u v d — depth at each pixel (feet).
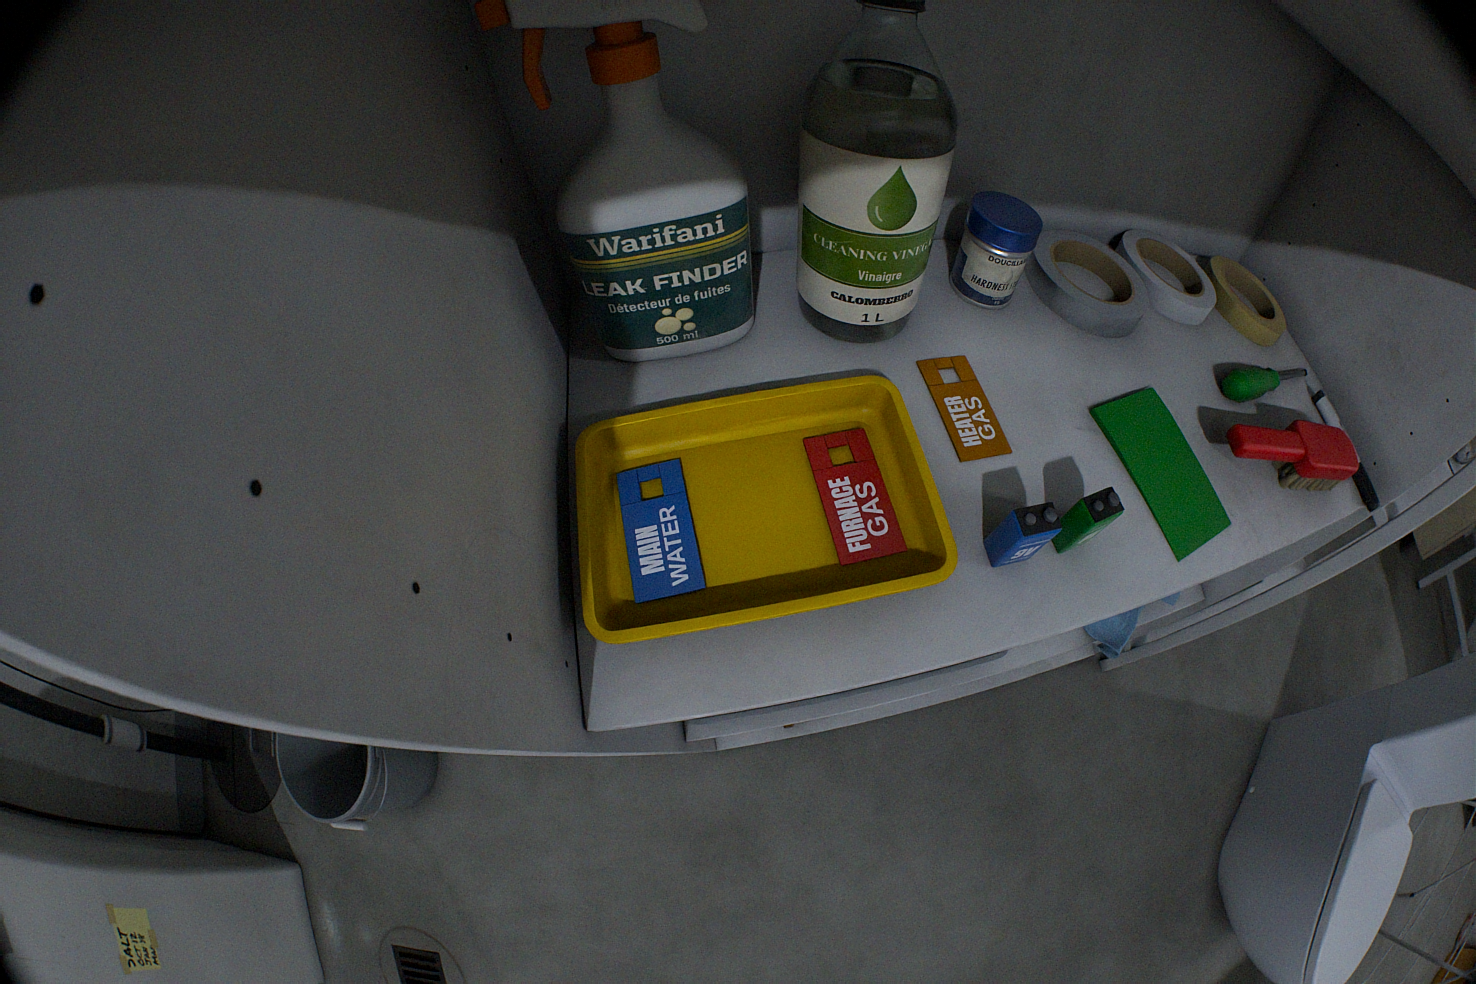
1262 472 0.956
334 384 0.349
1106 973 2.196
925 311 1.169
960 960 2.425
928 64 0.809
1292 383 1.077
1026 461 0.995
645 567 0.924
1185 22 0.544
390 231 0.431
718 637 0.889
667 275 0.910
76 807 1.228
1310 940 1.064
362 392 0.390
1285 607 3.099
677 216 0.796
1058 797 2.805
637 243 0.831
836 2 0.676
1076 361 1.100
